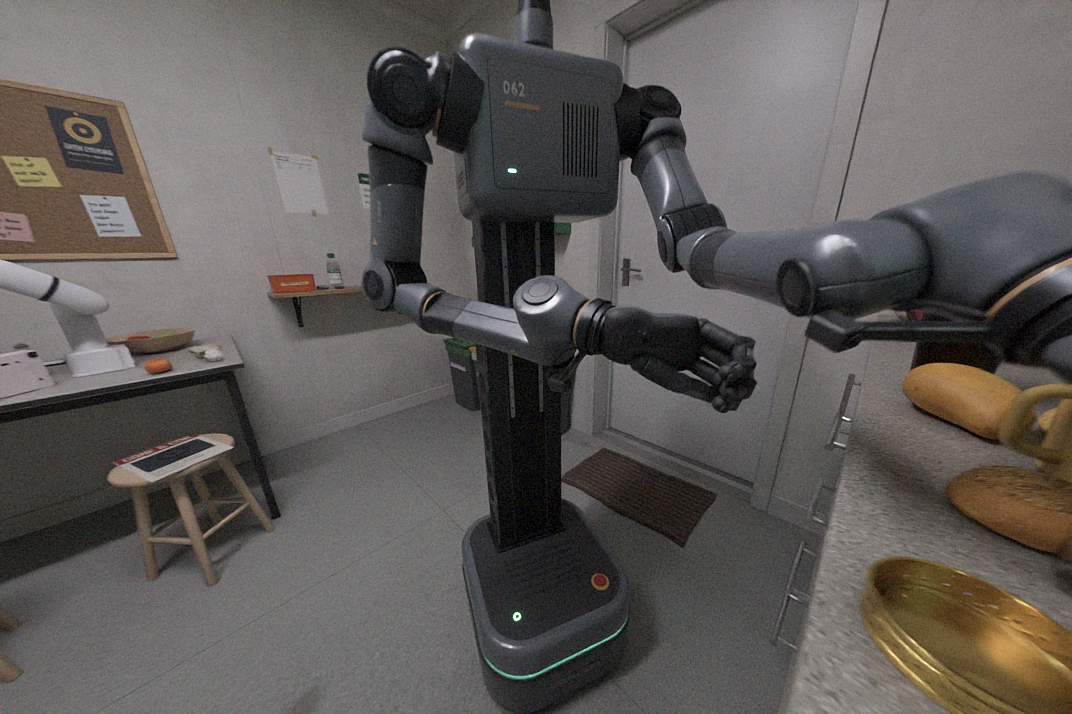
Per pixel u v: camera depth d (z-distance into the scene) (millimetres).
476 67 480
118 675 927
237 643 998
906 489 278
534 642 757
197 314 1666
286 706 853
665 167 558
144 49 1396
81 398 1041
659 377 352
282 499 1603
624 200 1748
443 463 1854
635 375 1952
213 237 1650
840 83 1009
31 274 975
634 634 994
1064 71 761
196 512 1533
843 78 993
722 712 820
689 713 820
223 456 1250
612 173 600
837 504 265
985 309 188
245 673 924
